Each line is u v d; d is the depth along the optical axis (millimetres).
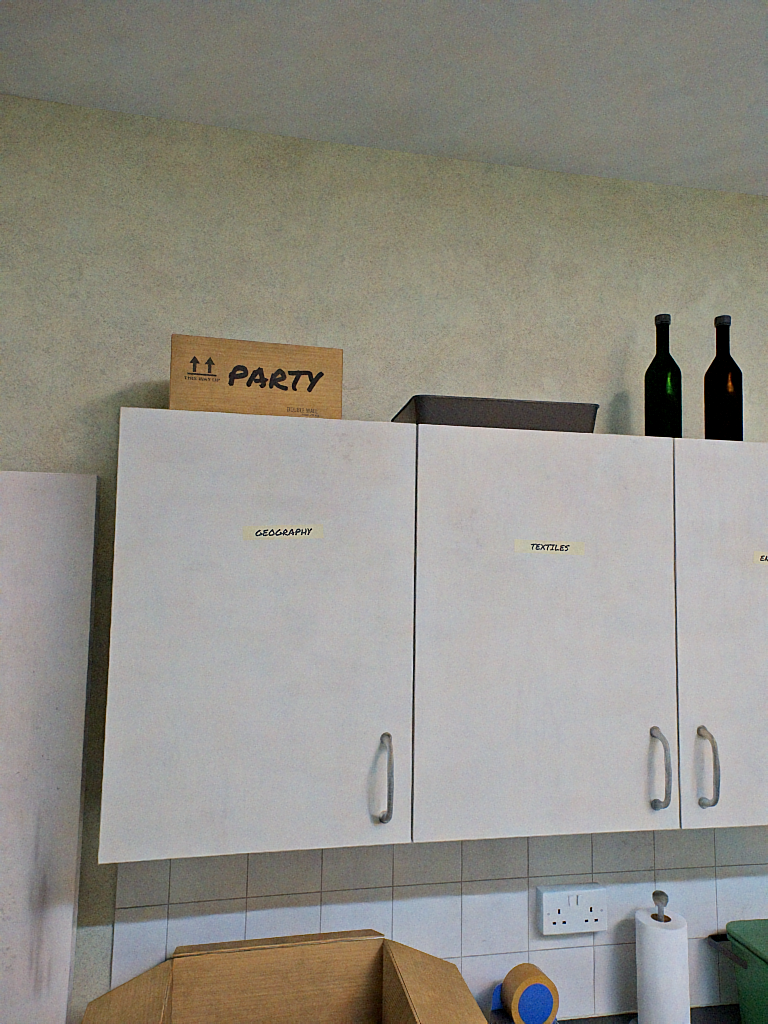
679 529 1424
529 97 1517
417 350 1690
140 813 1197
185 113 1591
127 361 1560
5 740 1341
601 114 1571
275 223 1644
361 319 1669
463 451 1347
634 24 1321
